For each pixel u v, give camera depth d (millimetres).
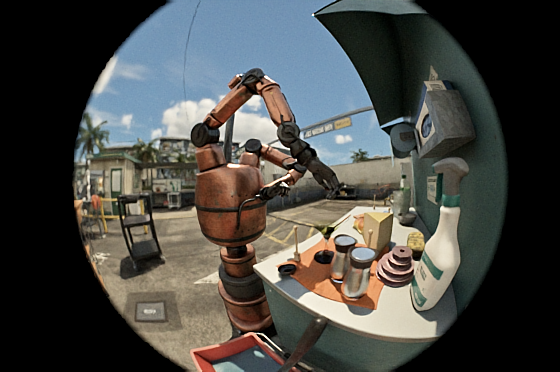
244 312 398
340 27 136
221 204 422
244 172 495
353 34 152
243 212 463
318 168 333
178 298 467
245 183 486
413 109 325
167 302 333
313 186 7807
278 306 222
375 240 255
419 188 450
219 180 430
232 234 435
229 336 300
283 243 2136
